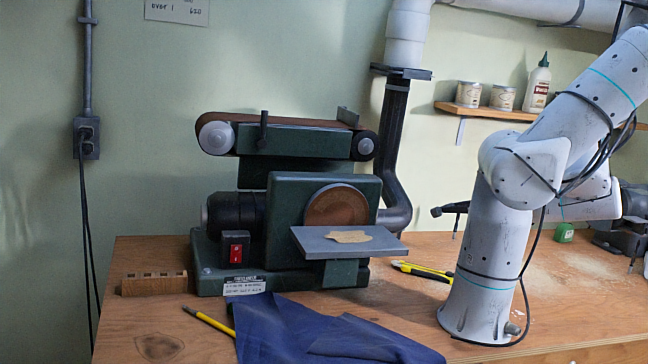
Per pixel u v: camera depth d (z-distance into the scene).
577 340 1.025
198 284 0.985
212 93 1.259
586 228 1.795
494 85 1.466
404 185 1.542
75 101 1.157
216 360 0.815
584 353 1.081
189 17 1.184
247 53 1.258
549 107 0.831
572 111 0.794
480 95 1.536
